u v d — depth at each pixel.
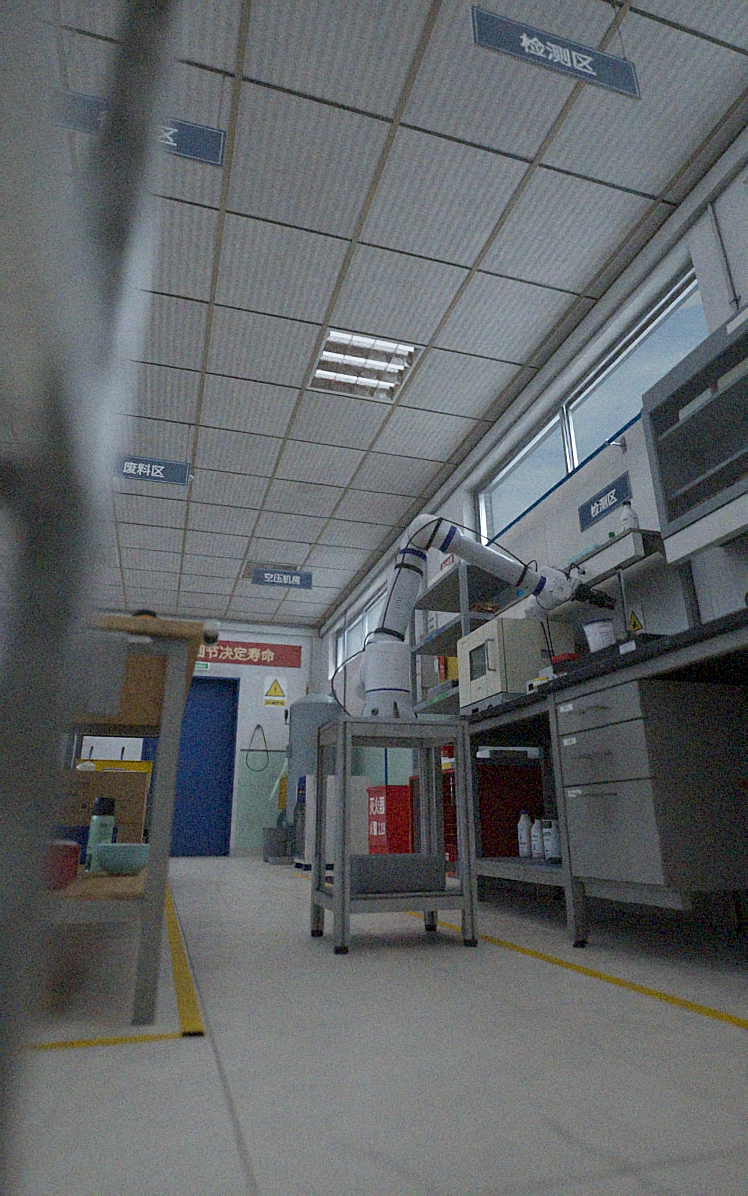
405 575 2.730
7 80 0.103
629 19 2.277
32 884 0.204
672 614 2.764
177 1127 0.812
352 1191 0.668
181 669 1.471
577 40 2.337
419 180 2.848
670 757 1.785
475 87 2.485
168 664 1.466
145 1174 0.702
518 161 2.770
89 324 0.182
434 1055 1.064
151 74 0.332
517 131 2.648
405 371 4.125
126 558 6.849
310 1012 1.314
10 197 0.122
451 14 2.260
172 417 4.500
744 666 1.909
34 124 0.110
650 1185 0.675
